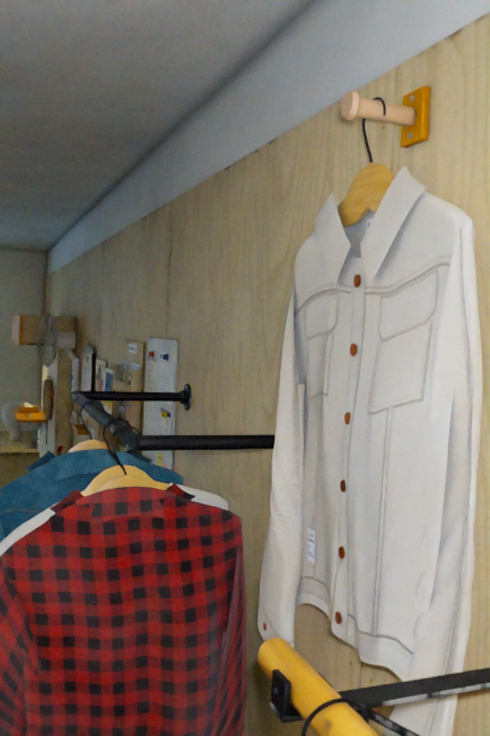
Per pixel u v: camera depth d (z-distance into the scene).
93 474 1.543
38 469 1.503
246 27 1.392
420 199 0.796
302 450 1.095
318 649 1.164
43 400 4.396
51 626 1.166
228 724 1.296
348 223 0.962
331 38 1.197
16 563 1.133
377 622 0.827
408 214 0.815
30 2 1.319
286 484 1.103
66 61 1.618
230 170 1.638
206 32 1.425
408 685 0.608
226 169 1.664
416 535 0.774
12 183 3.105
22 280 5.938
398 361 0.815
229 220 1.635
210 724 1.285
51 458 1.512
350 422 0.920
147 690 1.243
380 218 0.857
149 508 1.201
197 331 1.846
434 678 0.623
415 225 0.802
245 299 1.524
